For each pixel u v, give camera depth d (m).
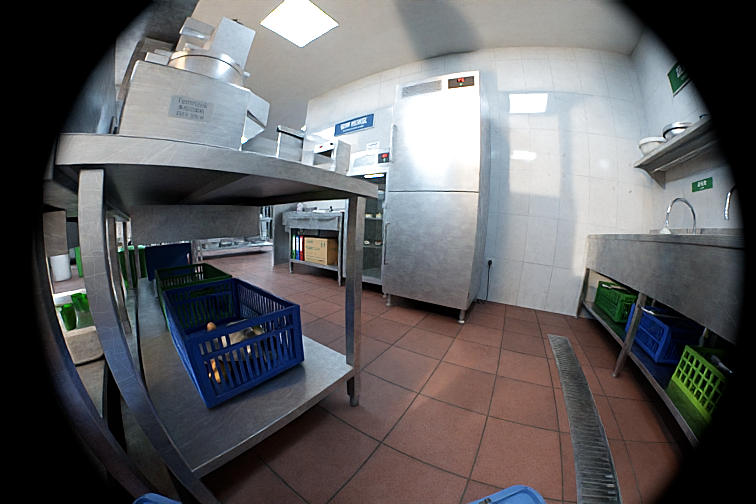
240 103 0.378
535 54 1.413
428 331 1.453
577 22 0.844
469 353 1.178
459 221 1.441
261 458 0.464
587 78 1.215
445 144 1.397
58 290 0.904
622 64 0.935
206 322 0.845
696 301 0.318
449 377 0.965
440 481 0.454
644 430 0.405
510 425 0.642
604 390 0.710
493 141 1.887
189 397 0.423
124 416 0.304
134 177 0.292
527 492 0.193
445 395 0.840
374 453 0.555
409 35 1.631
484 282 2.162
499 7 1.032
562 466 0.418
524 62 1.504
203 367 0.402
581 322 1.555
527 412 0.694
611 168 1.335
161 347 0.588
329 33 1.583
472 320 1.654
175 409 0.365
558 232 1.720
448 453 0.553
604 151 1.337
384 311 1.773
